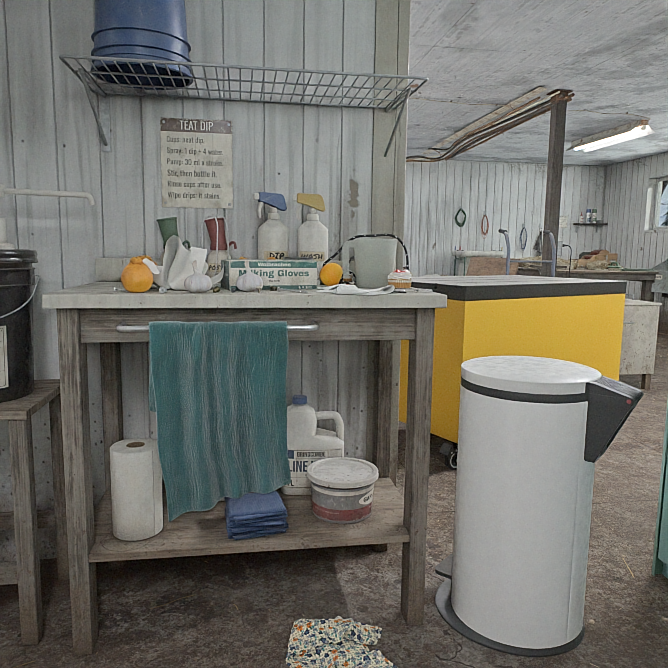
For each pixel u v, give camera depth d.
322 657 1.438
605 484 2.567
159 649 1.473
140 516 1.485
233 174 1.822
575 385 1.387
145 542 1.485
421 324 1.468
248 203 1.840
